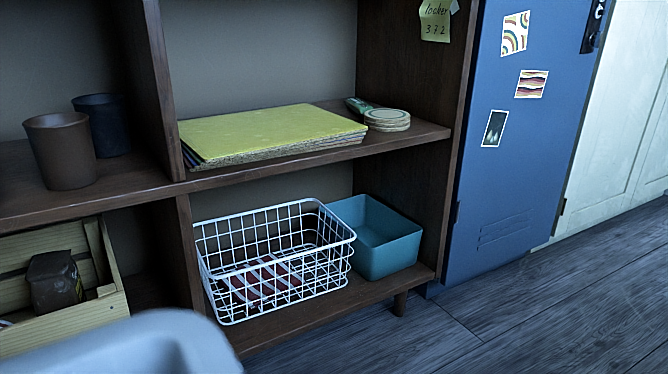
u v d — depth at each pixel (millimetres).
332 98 1025
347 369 851
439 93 810
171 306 827
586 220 1223
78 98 645
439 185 863
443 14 758
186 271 629
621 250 1257
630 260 1210
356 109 885
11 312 811
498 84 814
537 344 917
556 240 1292
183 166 564
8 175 586
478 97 798
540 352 896
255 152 620
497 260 1048
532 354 891
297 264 956
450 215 905
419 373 844
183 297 727
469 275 1006
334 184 1125
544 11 807
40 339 563
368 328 956
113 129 638
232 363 89
